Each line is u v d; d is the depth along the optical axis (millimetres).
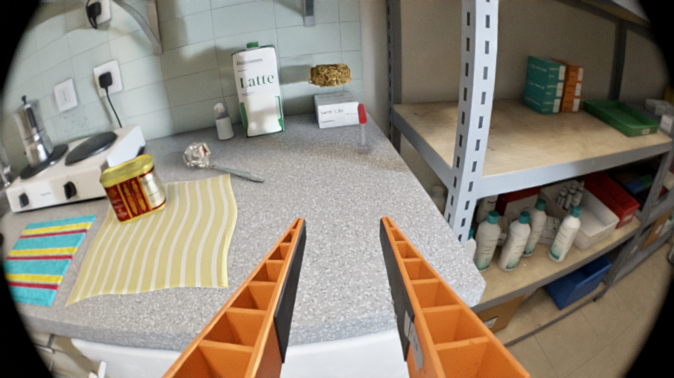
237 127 740
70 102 611
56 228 402
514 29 751
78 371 393
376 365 359
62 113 626
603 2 464
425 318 81
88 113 653
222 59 679
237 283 328
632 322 872
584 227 876
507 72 822
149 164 414
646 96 980
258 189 494
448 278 317
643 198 879
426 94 824
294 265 119
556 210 915
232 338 83
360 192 471
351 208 439
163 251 370
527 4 711
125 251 367
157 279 326
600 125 689
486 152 563
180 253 368
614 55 830
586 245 777
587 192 954
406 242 128
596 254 777
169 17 593
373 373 374
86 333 256
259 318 81
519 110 771
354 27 695
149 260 354
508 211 944
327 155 580
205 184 514
